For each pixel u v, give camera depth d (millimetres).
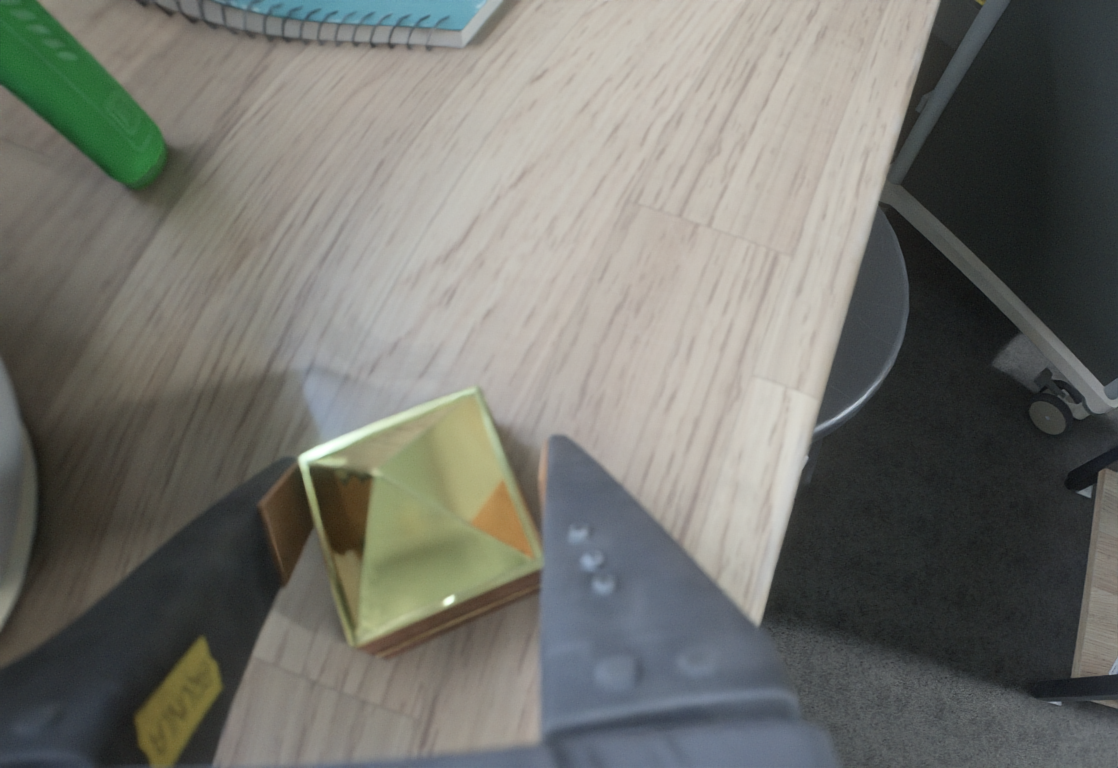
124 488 123
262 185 148
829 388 499
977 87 937
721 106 193
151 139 129
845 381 504
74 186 129
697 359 174
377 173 159
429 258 159
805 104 202
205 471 132
